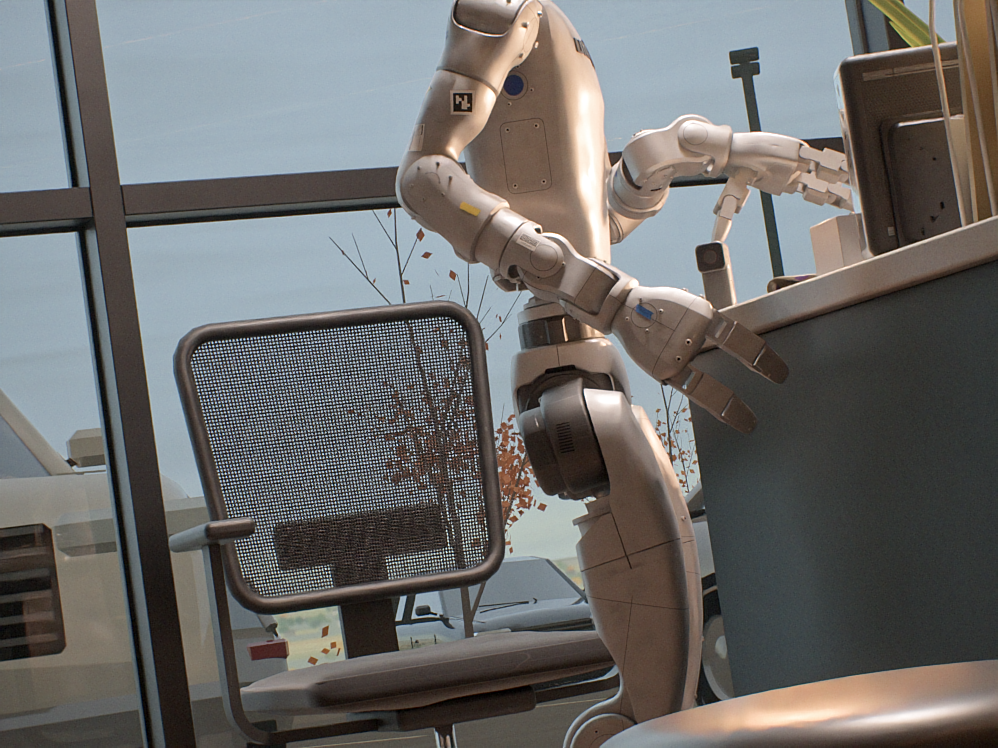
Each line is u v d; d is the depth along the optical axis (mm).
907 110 2353
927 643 2303
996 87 2193
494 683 3327
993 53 2192
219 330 3776
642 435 2499
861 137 2350
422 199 2466
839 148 4541
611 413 2486
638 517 2470
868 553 2376
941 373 2244
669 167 2755
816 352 2424
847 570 2411
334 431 3807
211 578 3431
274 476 3761
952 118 2252
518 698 3440
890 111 2352
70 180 4022
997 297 2160
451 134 2492
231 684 3413
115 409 3943
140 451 3926
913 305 2272
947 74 2356
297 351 3820
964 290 2201
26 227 3947
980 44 2241
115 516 3973
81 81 3974
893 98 2354
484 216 2449
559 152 2573
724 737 1462
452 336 3906
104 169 3969
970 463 2217
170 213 4014
